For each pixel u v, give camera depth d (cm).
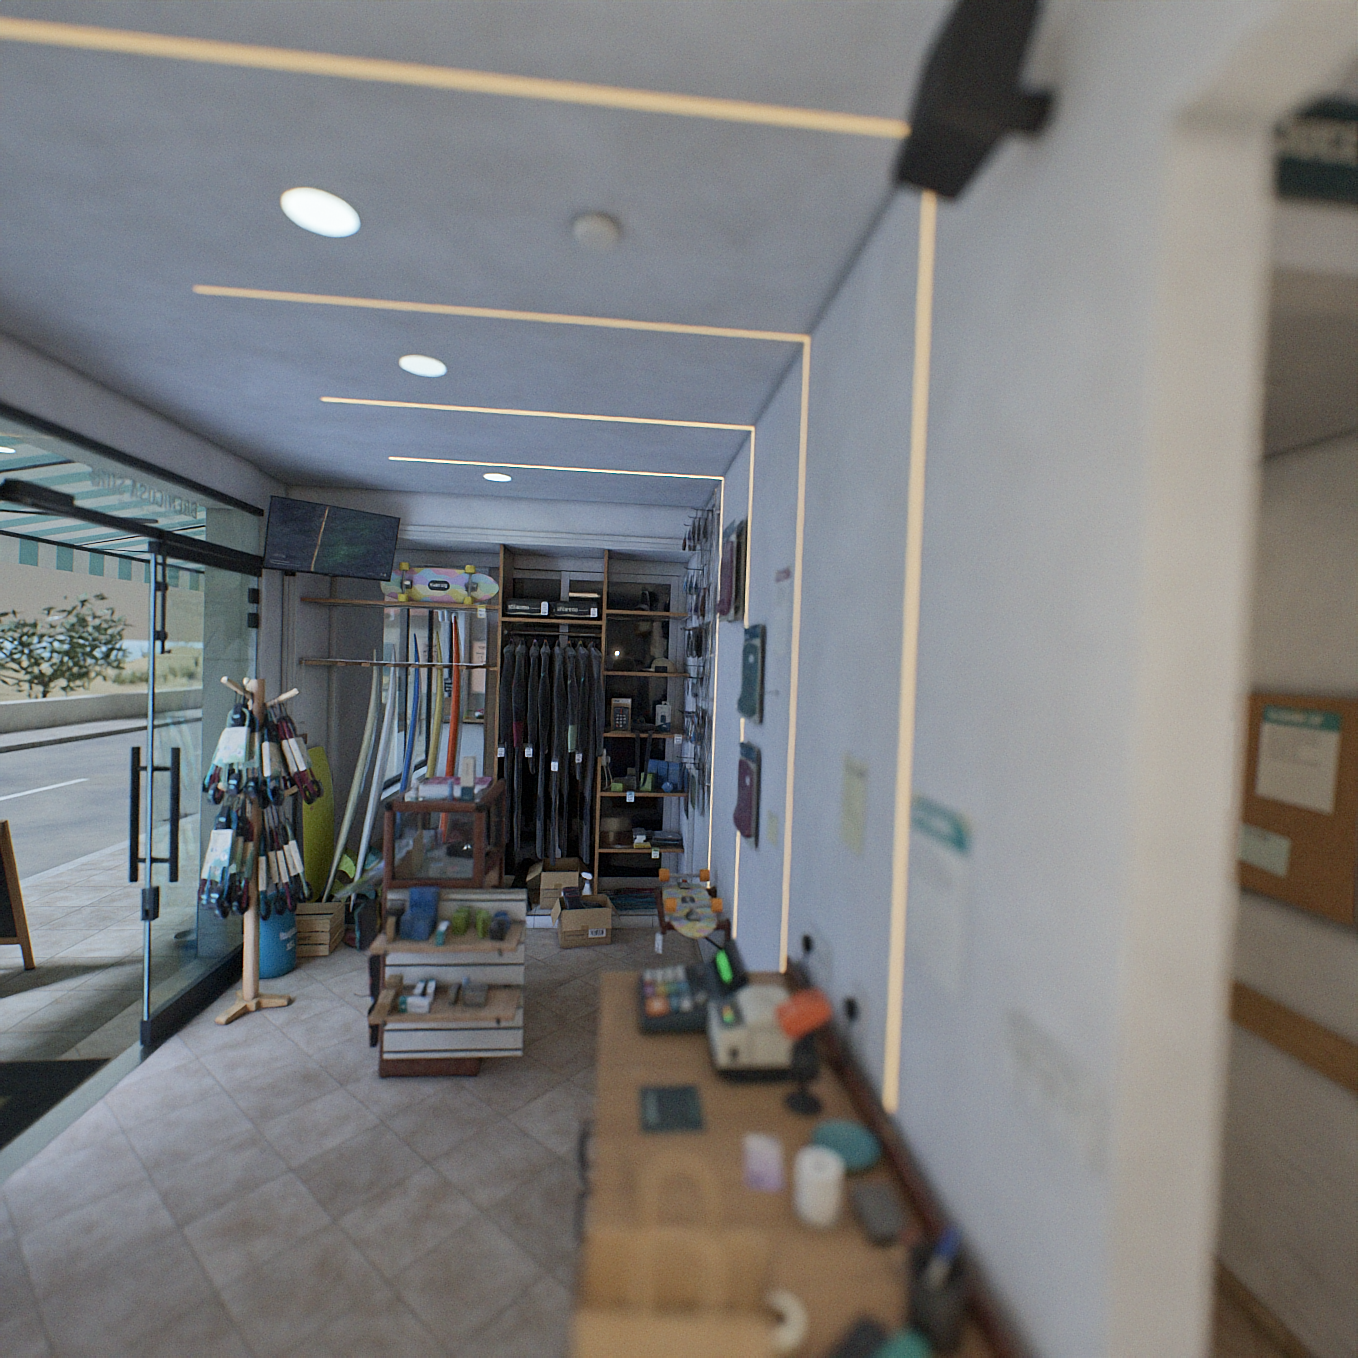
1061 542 88.2
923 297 131.2
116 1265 201.4
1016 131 94.9
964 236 116.3
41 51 118.9
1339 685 178.6
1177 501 74.3
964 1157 106.8
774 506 253.5
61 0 109.3
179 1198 226.4
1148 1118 75.9
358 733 572.9
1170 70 72.7
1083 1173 80.4
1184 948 75.8
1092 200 84.3
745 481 314.5
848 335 175.3
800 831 204.8
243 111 130.8
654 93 123.3
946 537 119.2
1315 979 182.3
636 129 131.9
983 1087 102.1
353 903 445.2
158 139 138.9
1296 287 112.9
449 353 234.6
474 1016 271.6
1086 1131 78.9
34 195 157.9
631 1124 135.8
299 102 128.2
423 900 284.5
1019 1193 92.6
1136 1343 76.6
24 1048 305.6
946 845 115.4
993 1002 100.2
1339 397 156.2
